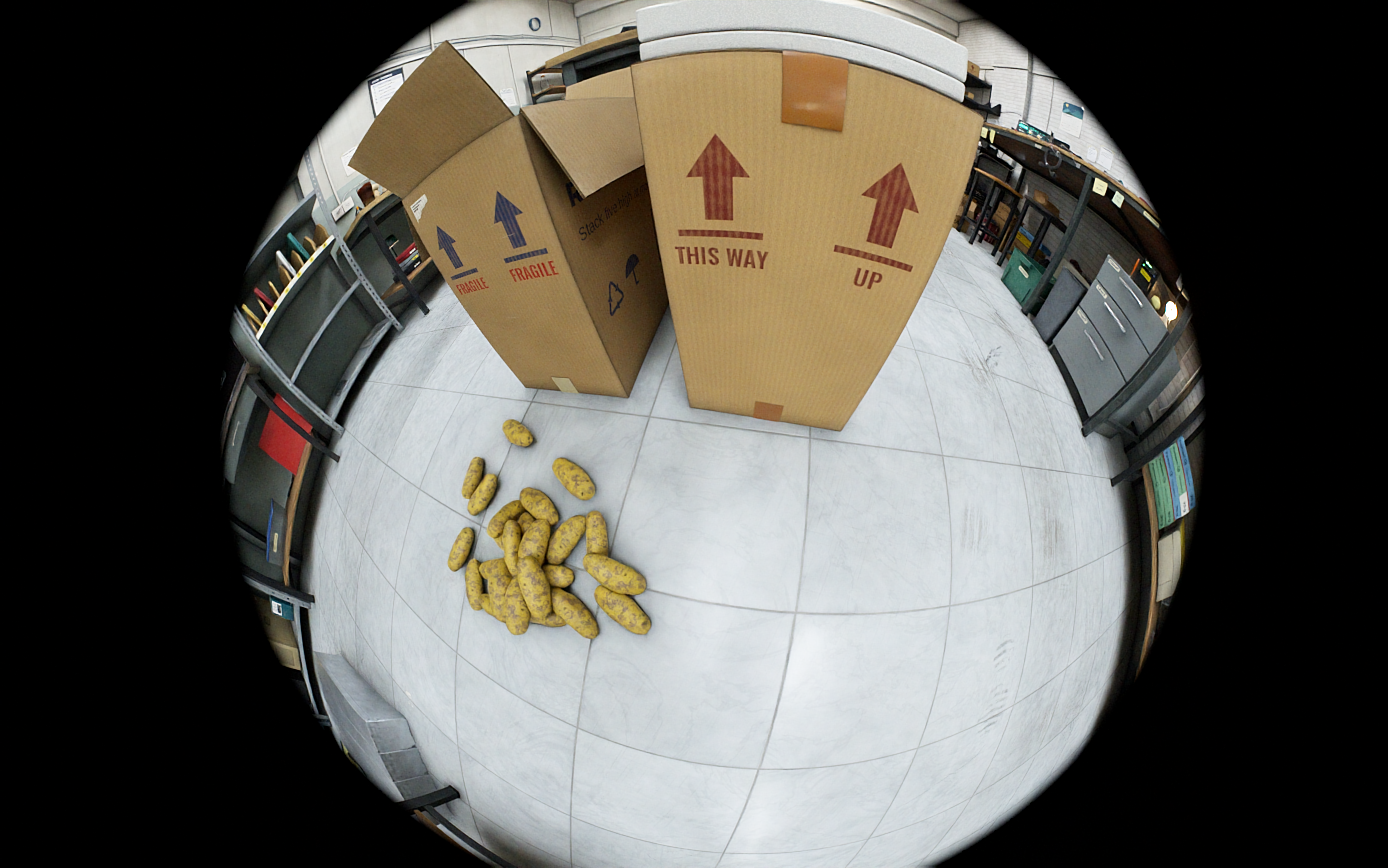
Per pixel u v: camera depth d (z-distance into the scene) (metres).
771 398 0.463
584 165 0.206
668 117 0.139
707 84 0.109
